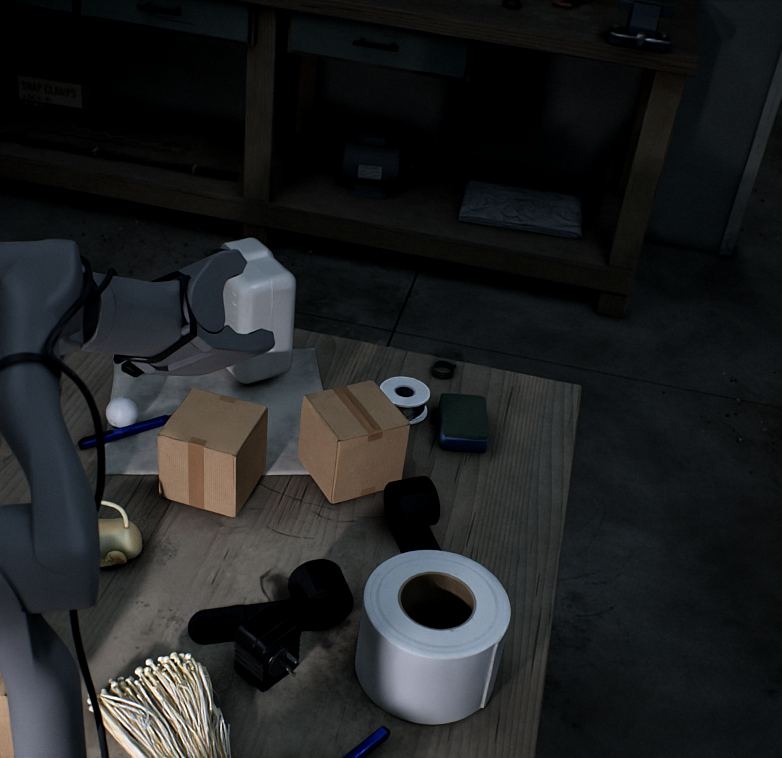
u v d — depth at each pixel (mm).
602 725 2249
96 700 729
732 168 3845
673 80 3121
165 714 1104
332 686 1186
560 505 1464
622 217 3382
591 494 2842
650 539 2723
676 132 3817
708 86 3708
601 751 2197
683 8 3391
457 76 3208
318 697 1172
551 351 3379
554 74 3795
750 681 2382
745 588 2614
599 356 3382
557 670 2356
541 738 2209
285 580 1306
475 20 3097
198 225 3821
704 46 3639
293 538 1365
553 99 3844
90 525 644
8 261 762
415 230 3556
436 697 1130
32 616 670
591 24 3165
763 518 2830
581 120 3865
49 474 640
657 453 3011
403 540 1378
